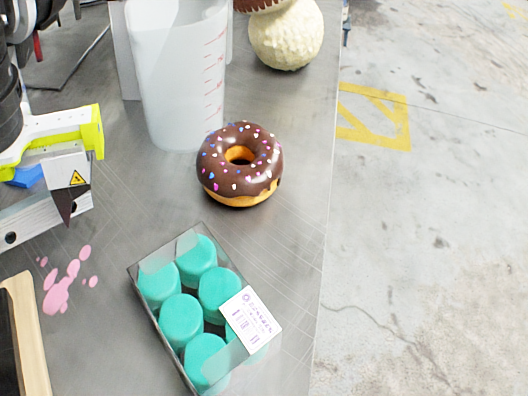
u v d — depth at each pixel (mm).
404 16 2879
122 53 533
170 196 470
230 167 446
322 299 1465
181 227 444
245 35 695
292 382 347
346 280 1515
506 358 1311
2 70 260
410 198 1770
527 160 1973
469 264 1563
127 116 556
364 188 1796
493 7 3236
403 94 2246
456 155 1958
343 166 1873
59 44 673
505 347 1337
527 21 3165
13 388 294
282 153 473
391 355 1336
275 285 406
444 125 2099
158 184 481
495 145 2028
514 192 1821
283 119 558
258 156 460
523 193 1820
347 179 1825
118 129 539
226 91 593
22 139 296
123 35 517
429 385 1267
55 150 307
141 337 366
